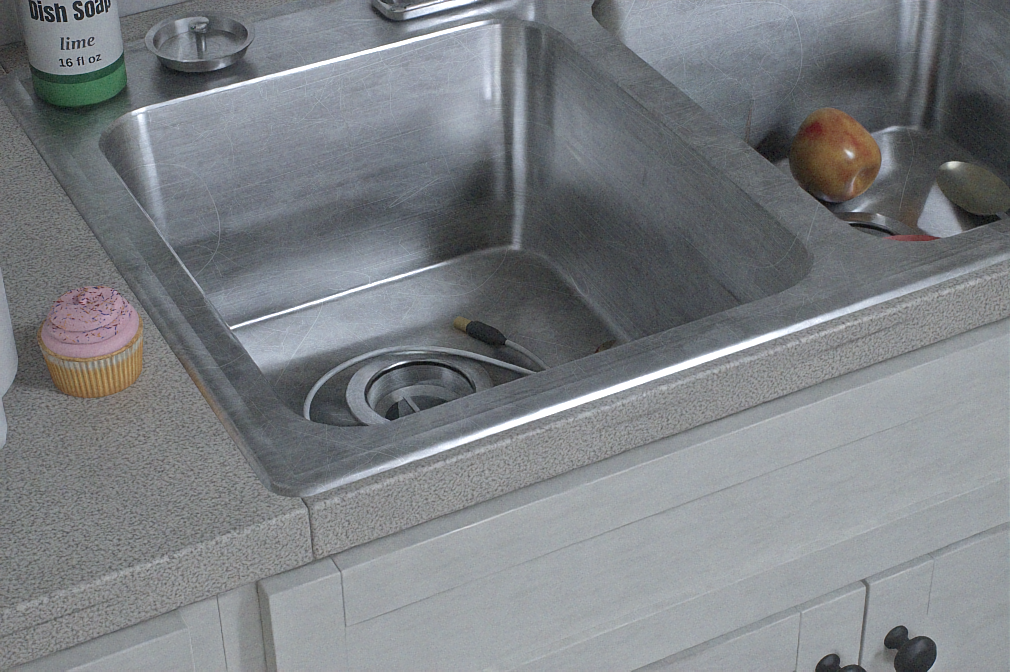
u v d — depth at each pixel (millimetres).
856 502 1402
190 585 1131
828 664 1459
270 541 1142
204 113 1528
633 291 1578
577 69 1573
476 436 1189
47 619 1096
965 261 1322
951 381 1370
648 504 1291
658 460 1274
